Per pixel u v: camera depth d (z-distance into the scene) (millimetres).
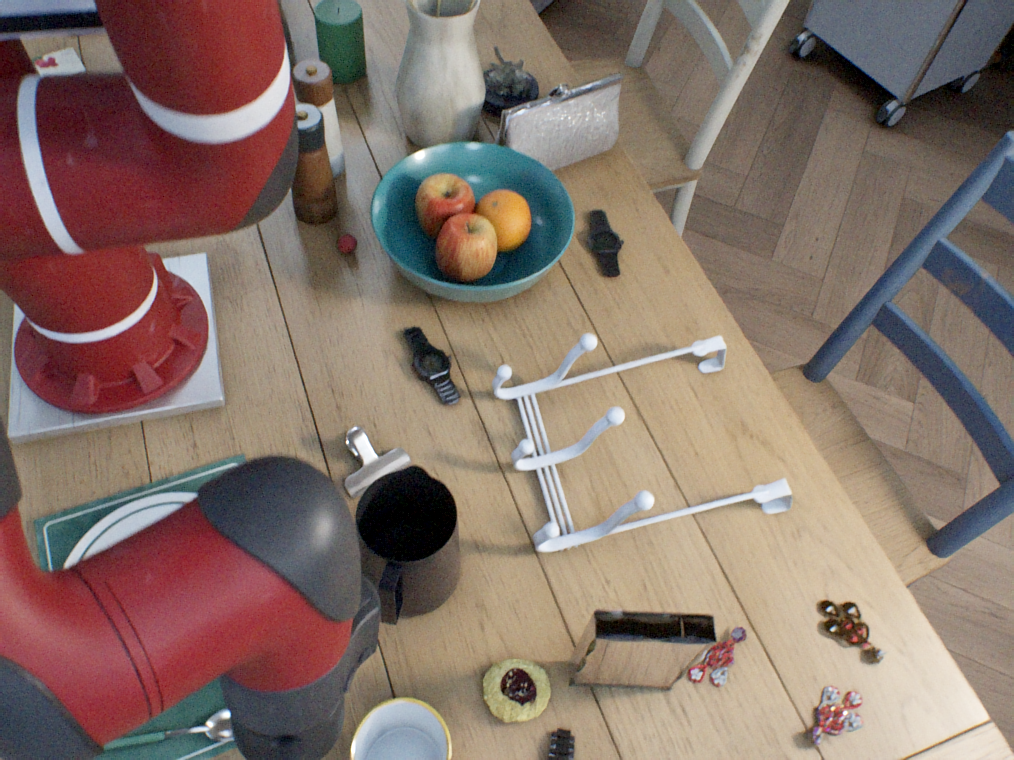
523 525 882
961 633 1638
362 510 769
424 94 1103
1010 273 2193
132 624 374
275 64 537
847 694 805
